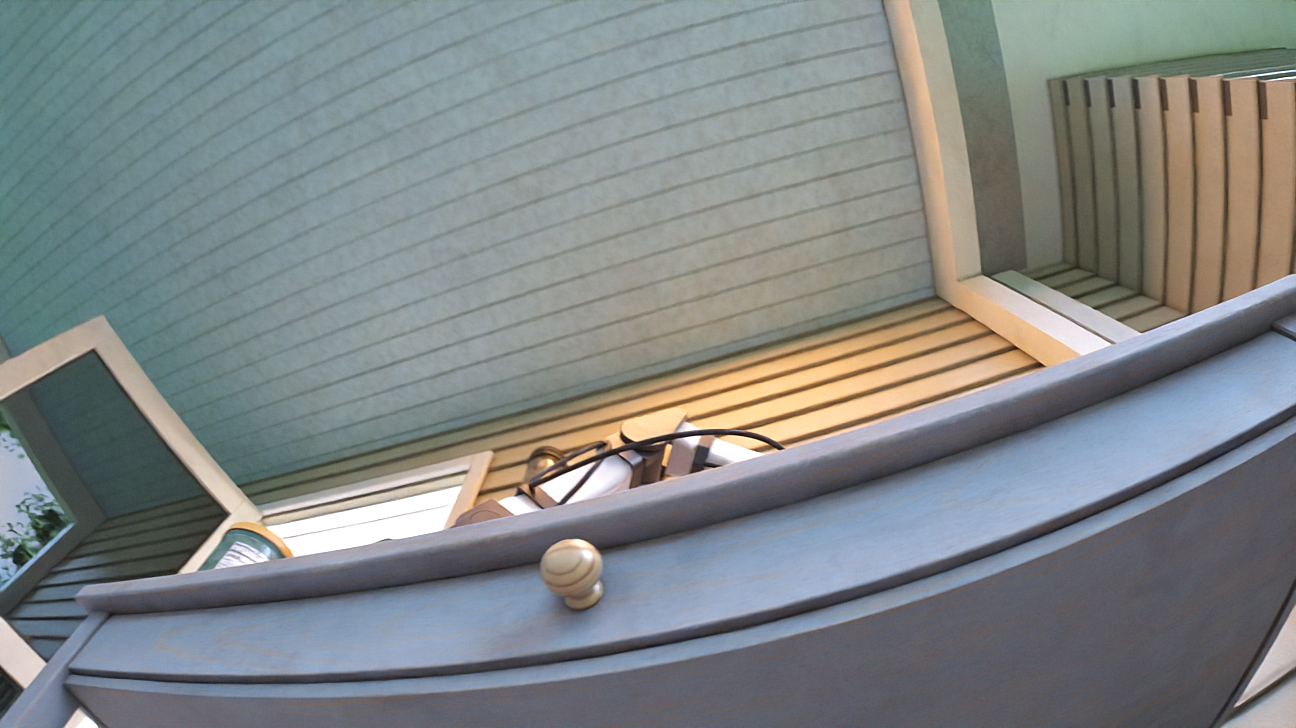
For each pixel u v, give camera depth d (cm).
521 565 34.2
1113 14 149.3
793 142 157.4
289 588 36.2
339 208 166.0
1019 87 163.9
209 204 164.4
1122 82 126.4
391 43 146.3
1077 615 24.5
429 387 190.6
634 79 151.3
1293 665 39.0
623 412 169.5
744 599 26.3
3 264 170.9
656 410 166.7
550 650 26.7
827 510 30.1
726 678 25.4
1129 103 126.7
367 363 187.4
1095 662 26.6
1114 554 22.7
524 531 33.2
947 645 24.8
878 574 24.8
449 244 170.8
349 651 29.9
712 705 26.4
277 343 184.8
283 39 144.1
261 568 37.0
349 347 185.1
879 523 27.8
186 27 140.0
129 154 156.0
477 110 154.8
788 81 150.4
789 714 26.9
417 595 33.6
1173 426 24.5
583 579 27.5
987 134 155.1
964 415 29.7
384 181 162.8
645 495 32.9
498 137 158.0
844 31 143.8
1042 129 169.1
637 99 153.5
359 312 180.0
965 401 30.6
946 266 160.6
